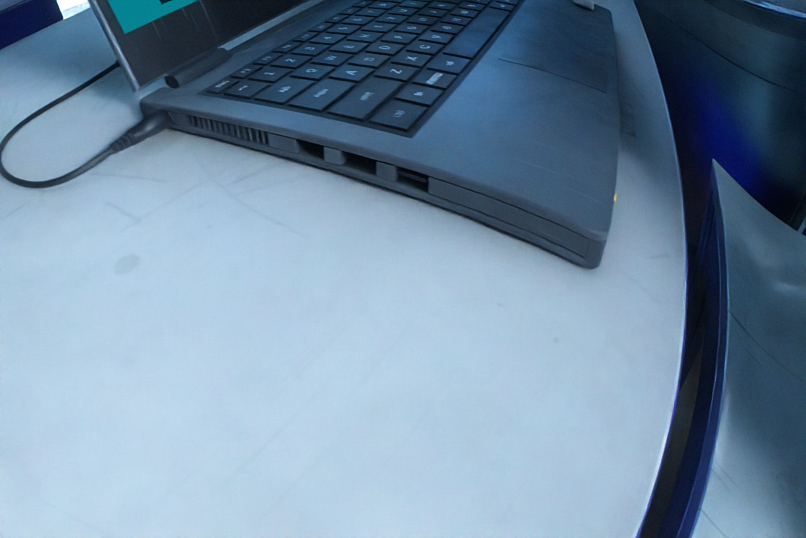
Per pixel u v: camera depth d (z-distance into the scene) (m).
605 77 0.112
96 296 0.170
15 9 1.621
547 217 0.094
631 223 0.082
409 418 0.092
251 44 0.268
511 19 0.182
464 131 0.133
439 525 0.071
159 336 0.145
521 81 0.139
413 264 0.124
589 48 0.131
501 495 0.067
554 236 0.094
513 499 0.064
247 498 0.096
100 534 0.103
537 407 0.074
